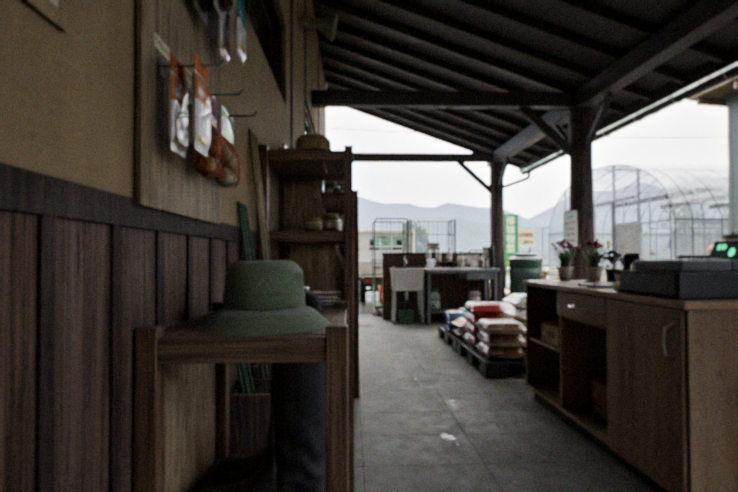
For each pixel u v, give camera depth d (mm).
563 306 2827
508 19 4165
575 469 2291
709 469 1800
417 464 2354
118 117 800
